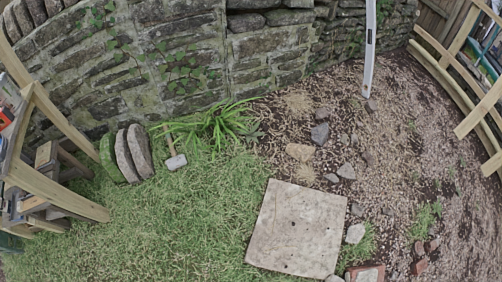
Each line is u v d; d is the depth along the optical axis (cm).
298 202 87.5
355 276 61.4
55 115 62.0
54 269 59.7
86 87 79.3
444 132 114.8
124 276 67.5
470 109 116.2
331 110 123.8
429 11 161.6
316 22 104.7
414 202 86.1
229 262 74.1
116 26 64.1
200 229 82.6
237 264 71.6
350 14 113.0
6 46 29.6
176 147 107.9
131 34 69.6
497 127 89.5
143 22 68.5
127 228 77.4
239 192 93.3
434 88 147.4
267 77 117.6
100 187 90.3
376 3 111.2
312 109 121.4
